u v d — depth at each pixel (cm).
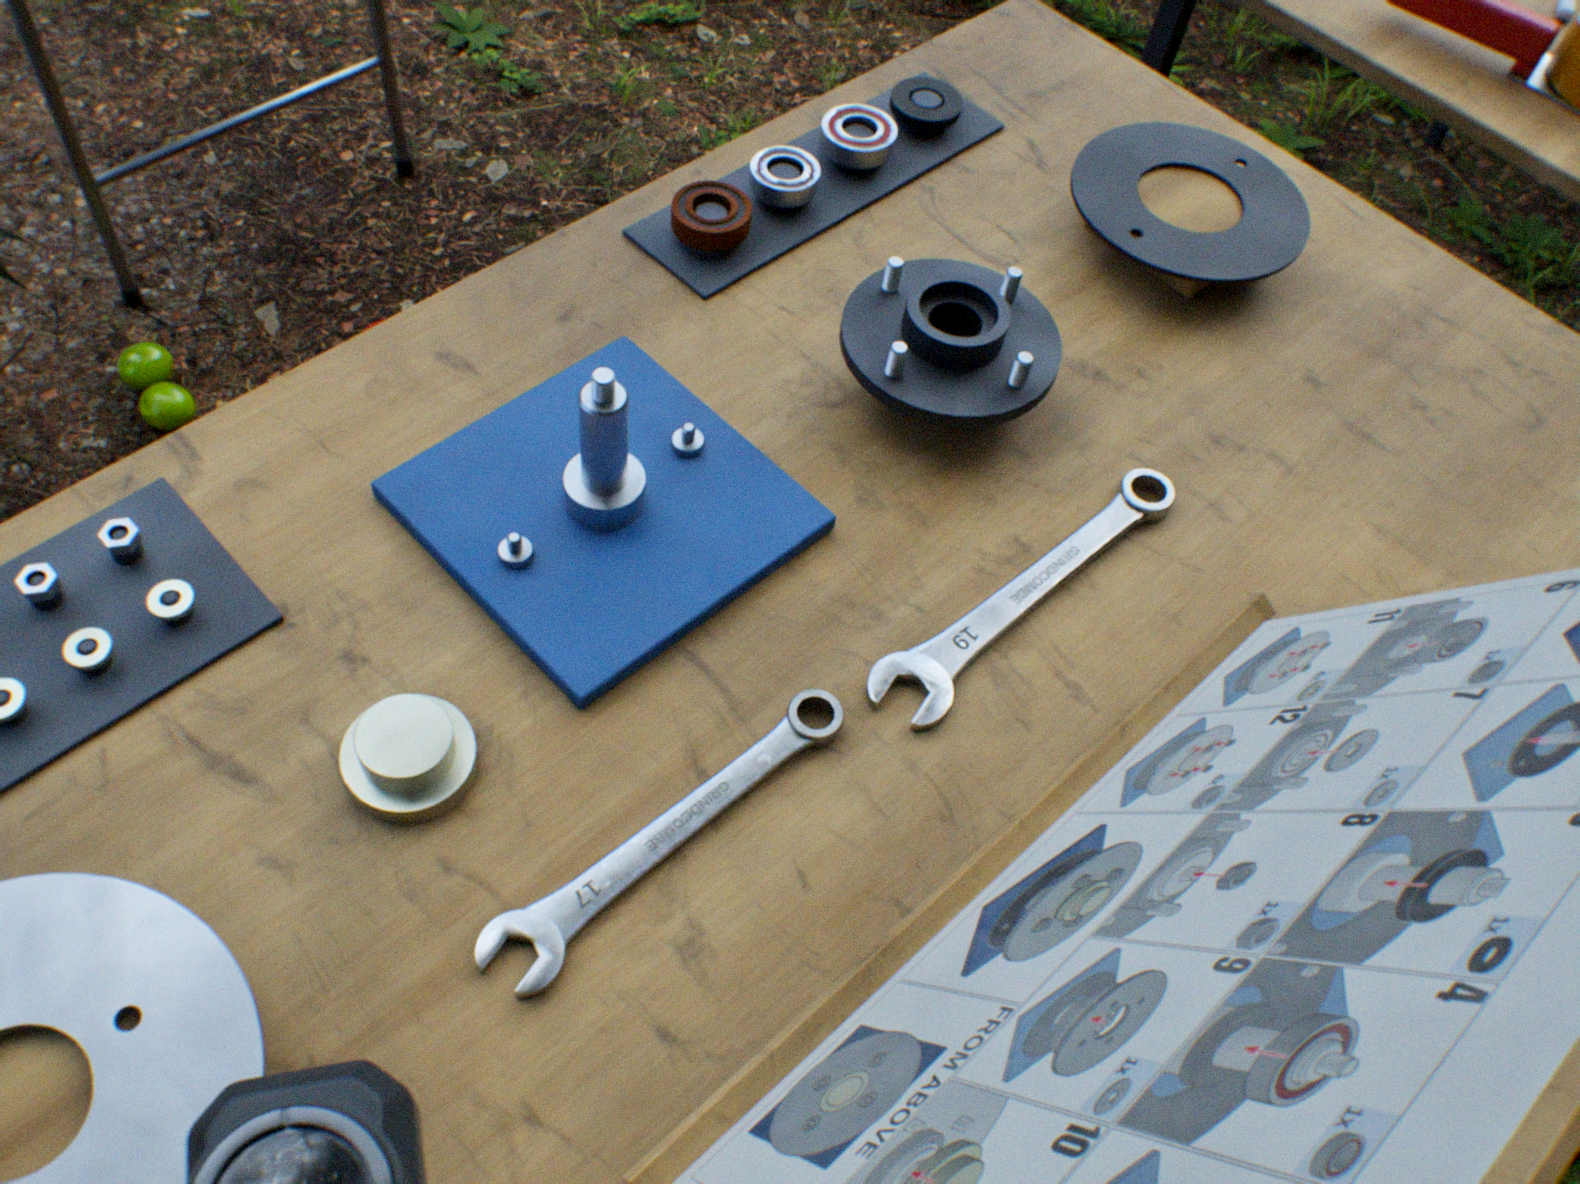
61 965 54.9
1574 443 84.3
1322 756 54.7
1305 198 96.2
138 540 69.7
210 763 64.7
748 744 67.6
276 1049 57.4
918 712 68.5
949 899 61.1
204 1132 23.6
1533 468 82.8
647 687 69.0
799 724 67.2
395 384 79.4
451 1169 55.2
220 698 66.7
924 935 60.2
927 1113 47.8
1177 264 85.8
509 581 70.6
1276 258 86.9
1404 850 45.4
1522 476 82.3
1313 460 81.6
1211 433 82.2
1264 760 57.4
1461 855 43.2
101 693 65.9
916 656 70.4
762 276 87.0
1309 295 90.2
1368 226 95.0
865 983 58.6
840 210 90.7
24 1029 53.9
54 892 56.6
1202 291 89.6
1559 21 113.4
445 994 59.3
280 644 68.7
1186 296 88.9
